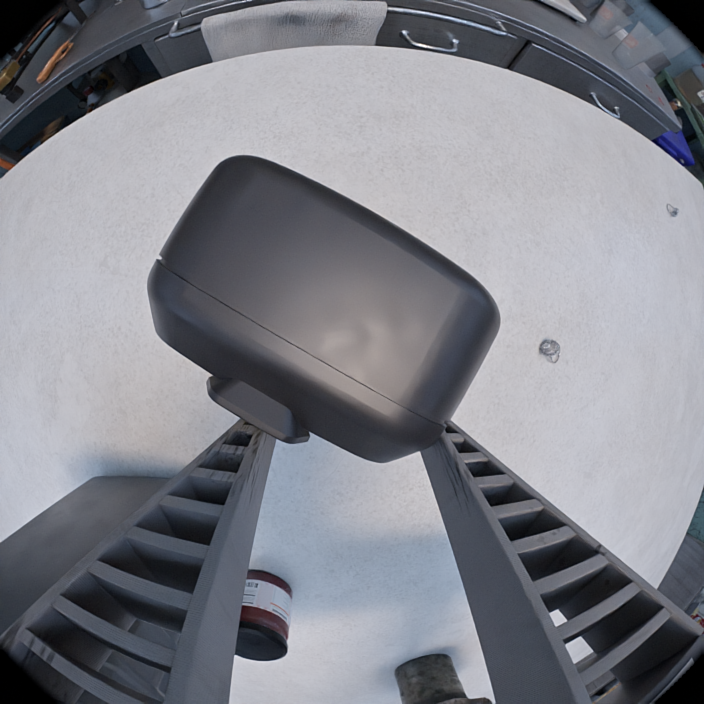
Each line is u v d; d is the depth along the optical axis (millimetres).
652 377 261
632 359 254
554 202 231
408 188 220
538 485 251
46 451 204
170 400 216
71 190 187
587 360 246
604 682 449
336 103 208
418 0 229
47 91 175
